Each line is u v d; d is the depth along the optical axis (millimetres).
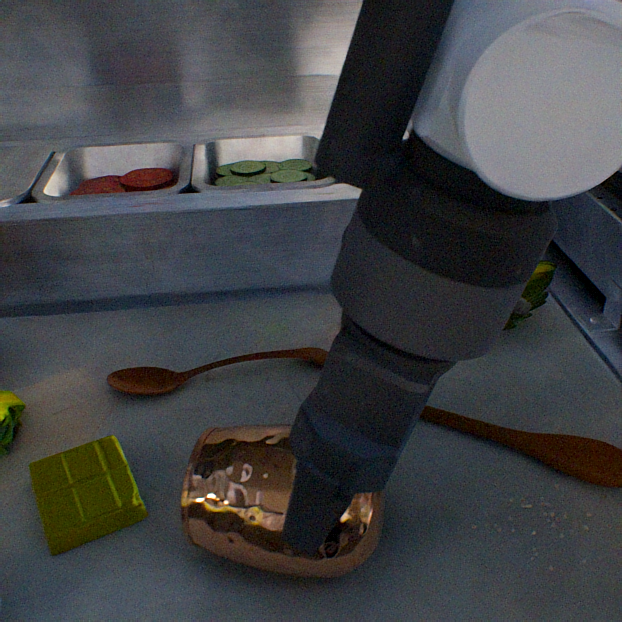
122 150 833
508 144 236
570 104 228
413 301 295
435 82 276
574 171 240
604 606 410
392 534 458
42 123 859
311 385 595
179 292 722
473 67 225
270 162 845
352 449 326
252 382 600
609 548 445
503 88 226
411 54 266
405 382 317
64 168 799
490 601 414
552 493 486
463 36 254
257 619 407
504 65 222
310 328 671
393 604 414
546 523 464
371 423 331
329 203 690
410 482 497
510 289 298
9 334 671
